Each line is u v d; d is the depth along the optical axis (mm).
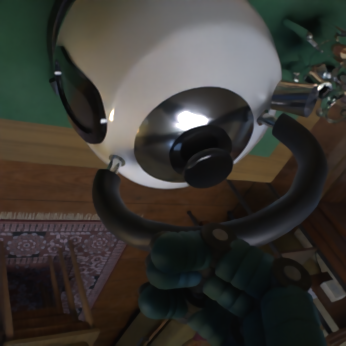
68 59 230
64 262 1669
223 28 199
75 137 397
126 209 200
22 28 290
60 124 376
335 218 2488
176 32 193
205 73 201
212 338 109
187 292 113
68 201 1529
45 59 318
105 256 1948
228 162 211
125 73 199
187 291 113
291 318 79
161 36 193
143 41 195
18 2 273
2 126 349
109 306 2445
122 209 198
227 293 104
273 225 175
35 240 1615
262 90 227
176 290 112
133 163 239
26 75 322
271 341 78
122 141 223
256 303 95
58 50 247
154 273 102
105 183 212
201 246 94
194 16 196
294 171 2132
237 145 238
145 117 209
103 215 199
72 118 247
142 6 200
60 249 1716
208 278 107
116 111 210
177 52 195
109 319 2611
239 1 218
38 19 290
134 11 201
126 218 192
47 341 1264
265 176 620
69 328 1354
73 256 1641
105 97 209
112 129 218
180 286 105
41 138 379
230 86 209
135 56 196
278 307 82
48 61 321
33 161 396
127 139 221
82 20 226
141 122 211
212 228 100
